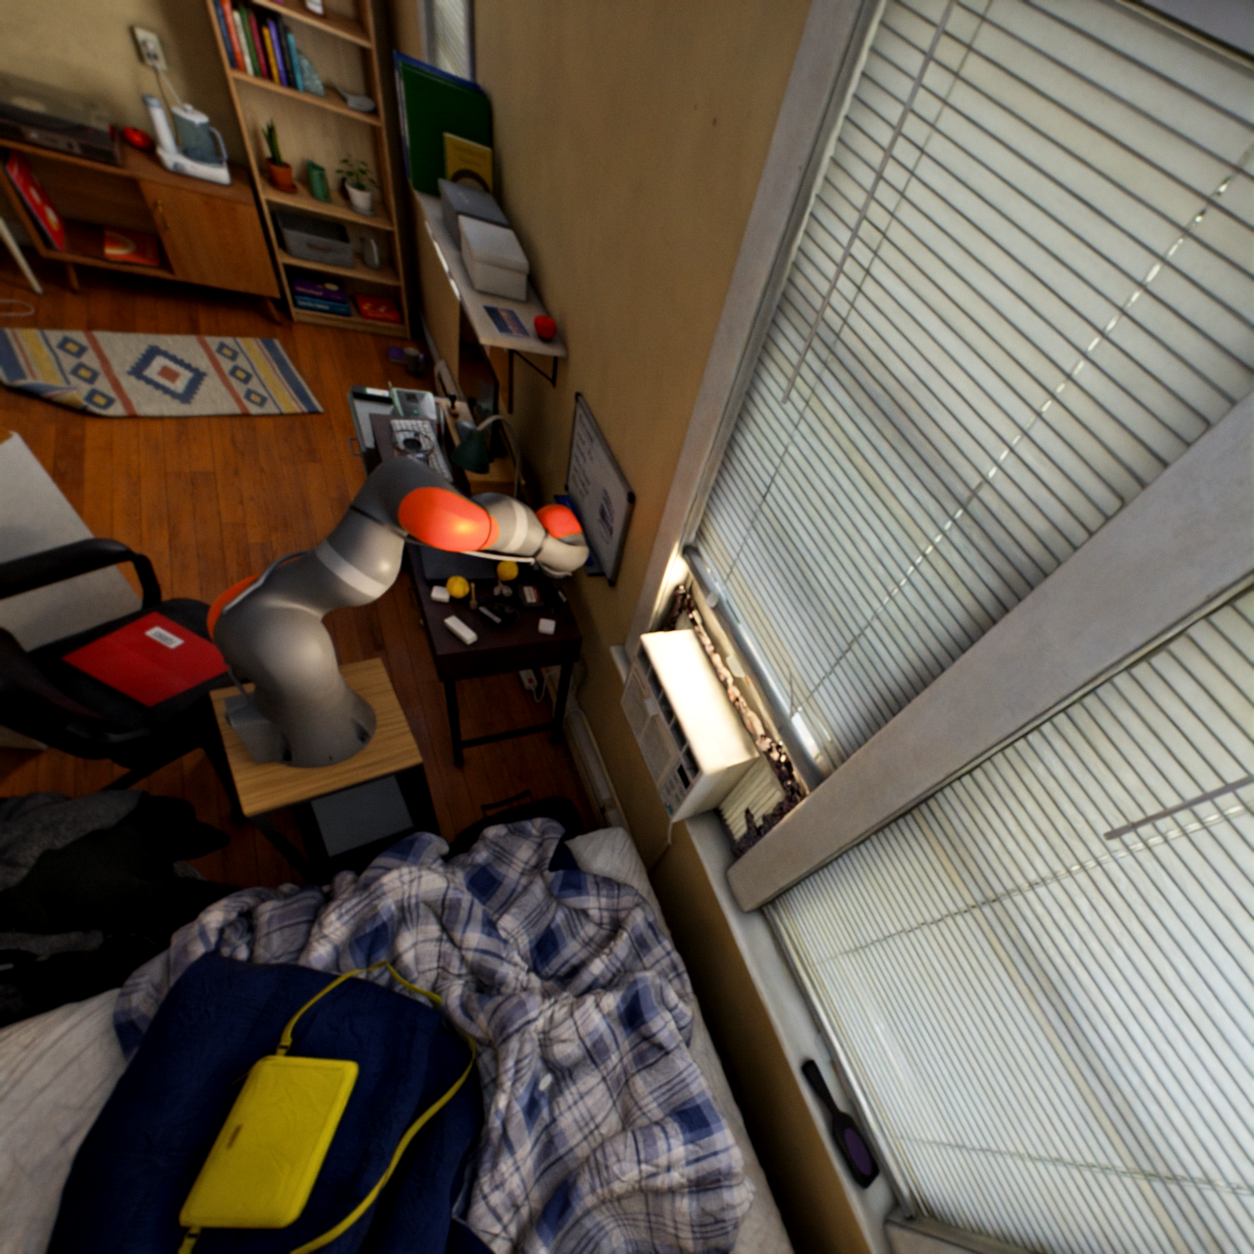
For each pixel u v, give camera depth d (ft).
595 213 4.345
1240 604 1.628
